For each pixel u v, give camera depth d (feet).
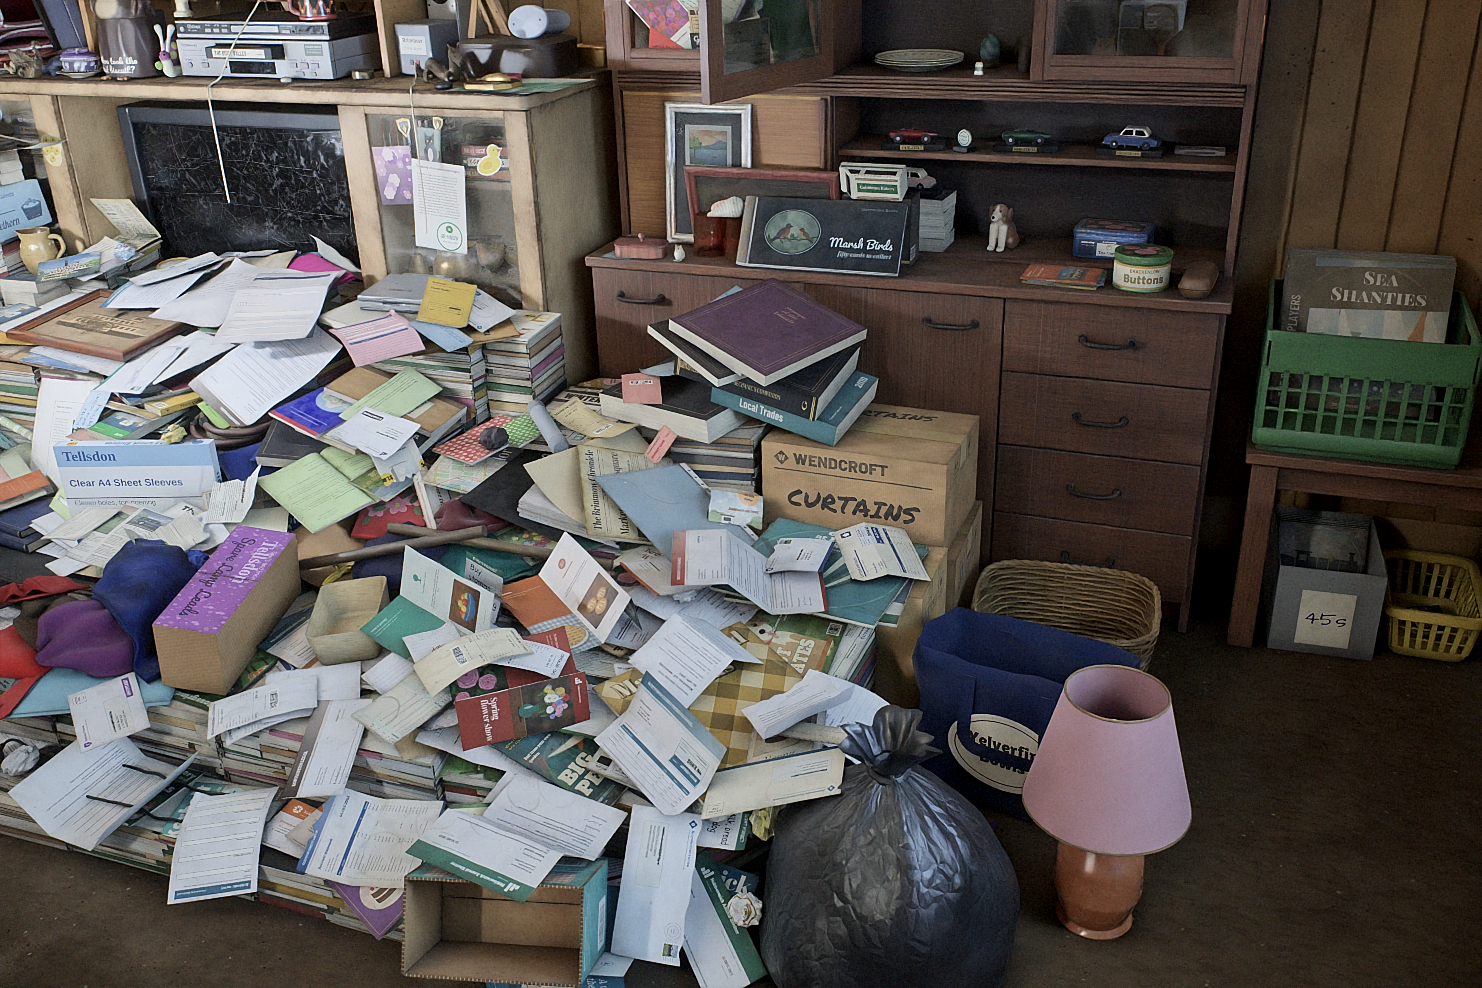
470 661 7.273
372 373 9.701
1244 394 10.090
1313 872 7.300
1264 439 8.766
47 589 8.243
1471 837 7.523
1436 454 8.426
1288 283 9.316
